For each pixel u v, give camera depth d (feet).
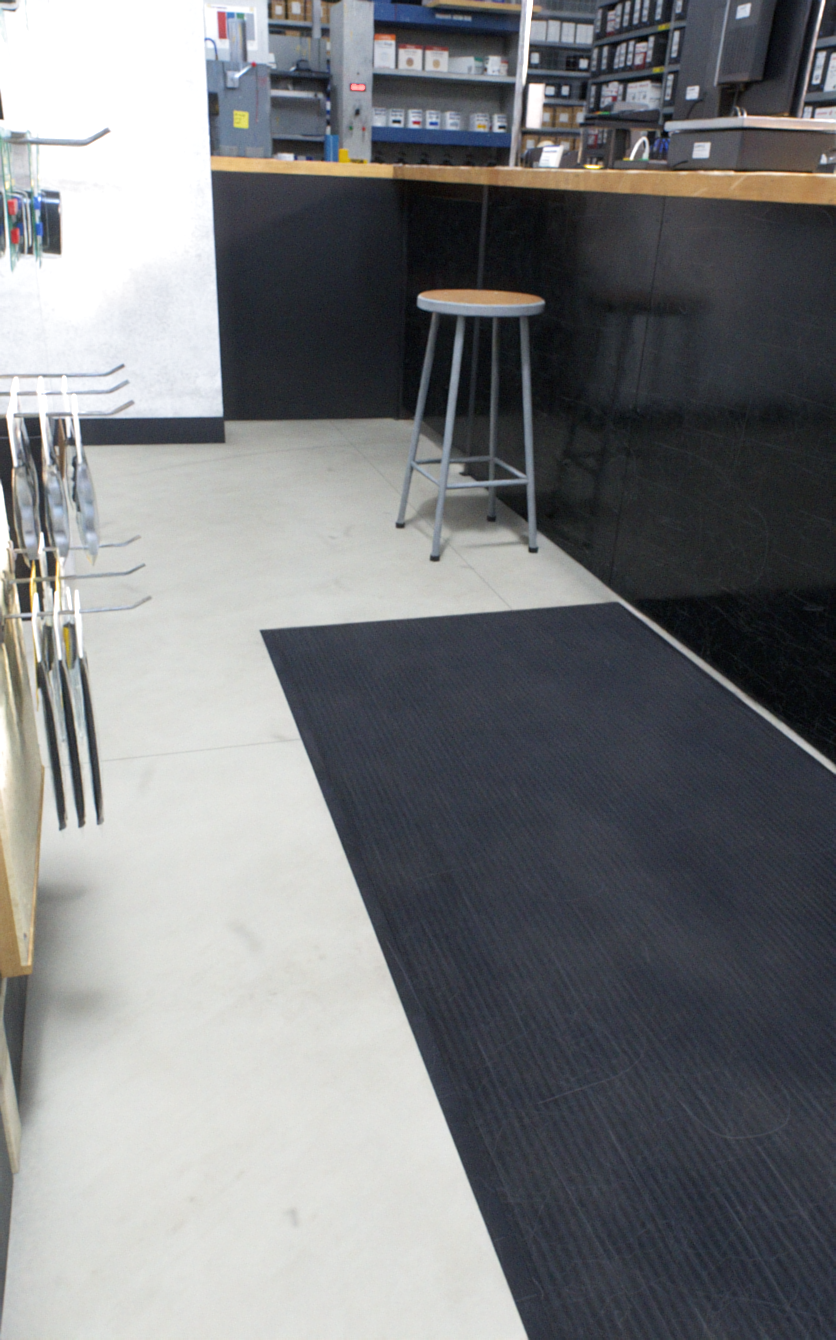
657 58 22.442
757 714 6.618
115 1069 3.856
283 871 4.957
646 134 23.213
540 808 5.492
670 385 7.448
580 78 33.317
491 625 7.747
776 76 7.748
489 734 6.207
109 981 4.263
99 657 7.039
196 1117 3.676
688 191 6.750
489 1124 3.662
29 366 11.714
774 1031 4.120
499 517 10.348
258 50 19.097
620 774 5.845
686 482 7.345
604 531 8.612
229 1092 3.777
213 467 11.635
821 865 5.140
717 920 4.721
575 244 8.706
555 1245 3.264
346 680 6.803
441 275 12.131
